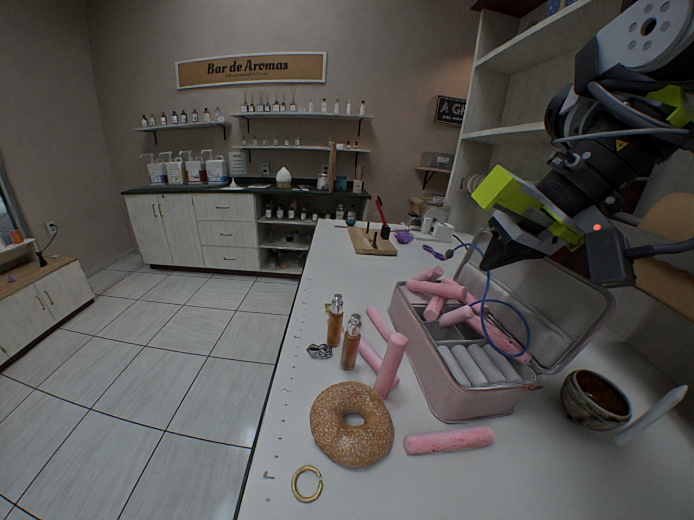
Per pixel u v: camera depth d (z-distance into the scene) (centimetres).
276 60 170.2
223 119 183.4
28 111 125.6
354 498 16.2
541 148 54.7
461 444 18.8
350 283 48.8
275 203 235.6
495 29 56.4
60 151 162.1
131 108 192.1
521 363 22.1
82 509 58.3
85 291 161.8
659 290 19.4
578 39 34.3
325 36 159.8
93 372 113.9
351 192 190.7
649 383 23.5
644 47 7.6
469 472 17.5
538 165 56.4
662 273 19.2
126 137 206.9
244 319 170.8
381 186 221.6
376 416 20.9
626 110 9.7
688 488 11.1
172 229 204.2
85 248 205.3
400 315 34.5
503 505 14.7
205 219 197.8
